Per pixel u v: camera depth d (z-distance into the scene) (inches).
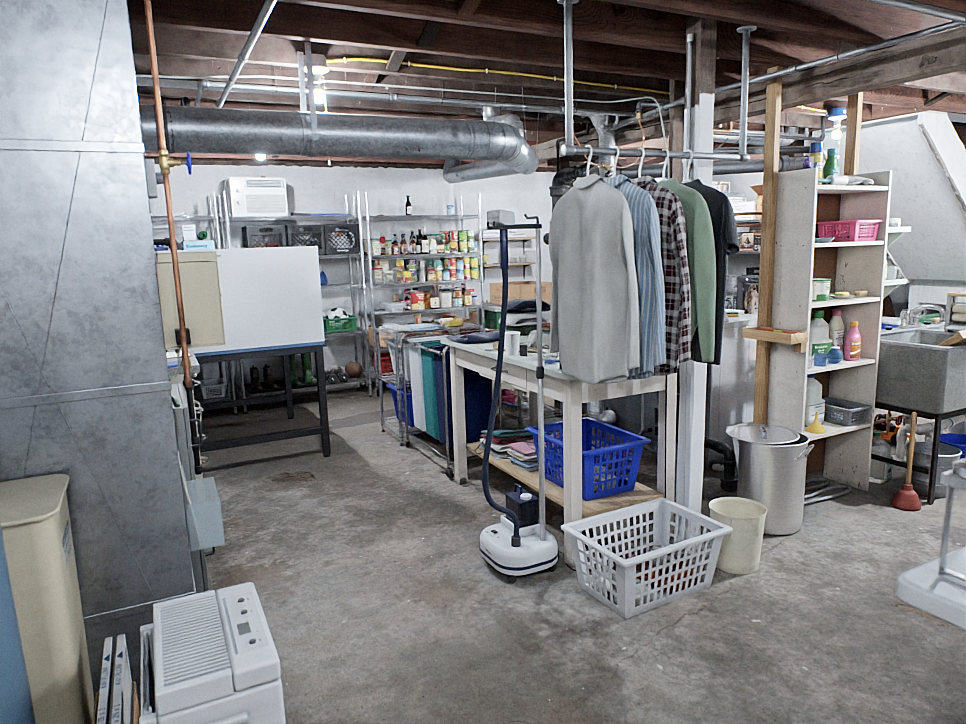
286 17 100.97
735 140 200.38
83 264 73.94
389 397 254.60
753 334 134.23
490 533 118.60
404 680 88.17
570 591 109.40
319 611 105.67
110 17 71.69
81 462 76.69
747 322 166.08
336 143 108.97
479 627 99.92
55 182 71.64
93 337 75.42
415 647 95.40
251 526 139.17
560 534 130.87
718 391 165.15
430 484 160.54
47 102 70.28
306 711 82.75
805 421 143.21
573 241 98.57
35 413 73.92
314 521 140.78
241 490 160.35
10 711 52.87
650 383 119.91
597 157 192.52
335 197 258.68
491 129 120.98
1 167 69.31
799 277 130.84
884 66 117.34
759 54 123.90
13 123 69.22
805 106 178.44
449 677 88.51
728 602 104.48
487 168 211.29
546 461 133.20
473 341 144.76
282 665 92.12
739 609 102.40
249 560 123.85
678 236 92.28
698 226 94.49
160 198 231.49
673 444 124.11
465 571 117.23
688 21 107.63
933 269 234.34
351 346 270.23
